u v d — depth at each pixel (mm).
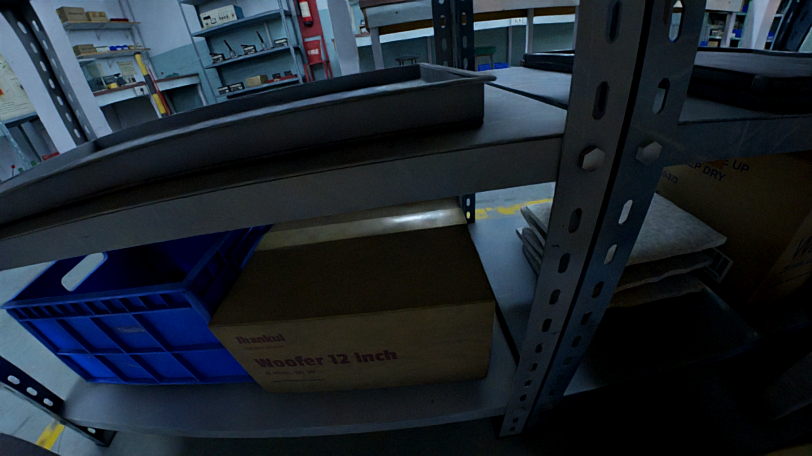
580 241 185
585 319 421
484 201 1012
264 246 426
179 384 415
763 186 311
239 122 162
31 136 1946
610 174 163
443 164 151
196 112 475
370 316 290
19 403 495
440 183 158
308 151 183
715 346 336
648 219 415
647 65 123
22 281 1019
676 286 415
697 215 429
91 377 415
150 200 153
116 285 506
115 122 2932
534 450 377
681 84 128
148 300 305
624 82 128
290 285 341
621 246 190
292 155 181
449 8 446
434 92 165
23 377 332
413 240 385
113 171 177
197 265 317
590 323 241
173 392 403
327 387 380
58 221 158
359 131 176
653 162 154
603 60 122
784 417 303
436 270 328
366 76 465
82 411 372
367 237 407
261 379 368
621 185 162
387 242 389
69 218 158
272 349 325
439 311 287
